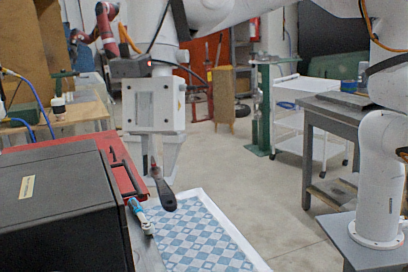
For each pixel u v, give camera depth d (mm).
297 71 5477
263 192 2956
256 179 3188
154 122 508
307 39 5375
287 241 2322
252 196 2904
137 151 533
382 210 801
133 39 498
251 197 2889
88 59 3856
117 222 623
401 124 713
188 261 836
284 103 5609
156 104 505
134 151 534
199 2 494
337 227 911
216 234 930
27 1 2183
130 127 517
